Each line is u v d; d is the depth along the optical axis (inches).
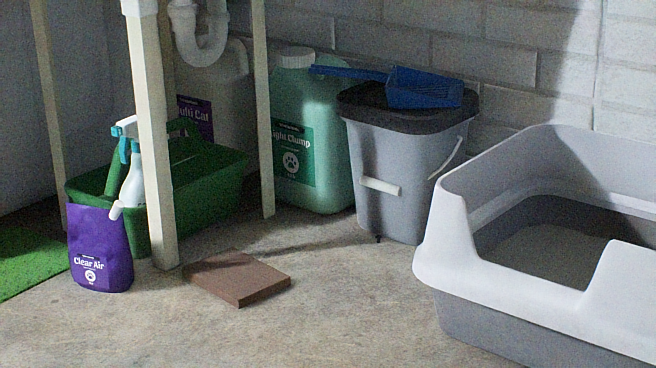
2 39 75.87
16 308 67.97
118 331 64.89
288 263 72.71
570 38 68.95
